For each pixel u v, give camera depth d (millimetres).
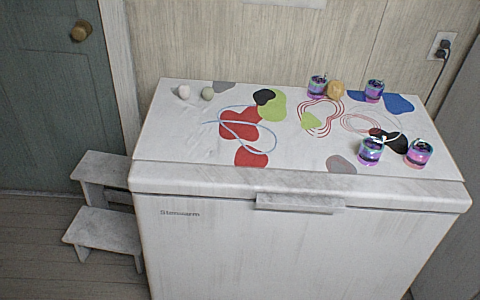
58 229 1897
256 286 1401
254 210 1115
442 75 1546
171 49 1500
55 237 1862
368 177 1103
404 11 1378
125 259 1799
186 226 1174
